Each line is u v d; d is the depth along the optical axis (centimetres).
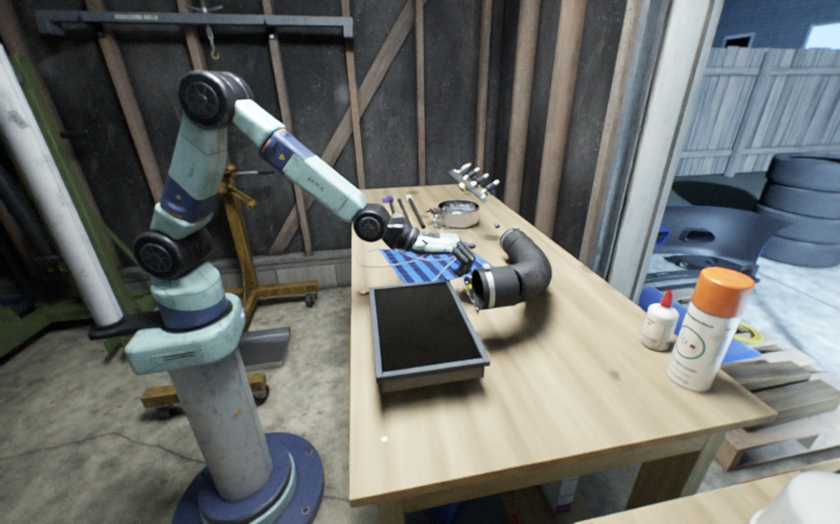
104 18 167.2
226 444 101.5
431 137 236.2
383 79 216.5
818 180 257.5
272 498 112.8
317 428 151.3
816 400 135.6
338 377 178.0
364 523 117.9
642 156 108.0
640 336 69.7
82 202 165.3
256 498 112.2
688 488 65.0
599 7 132.7
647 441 50.6
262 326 217.1
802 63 524.1
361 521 118.5
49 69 185.0
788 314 222.7
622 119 102.8
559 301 83.2
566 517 100.9
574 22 141.5
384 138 230.7
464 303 82.9
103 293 82.8
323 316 226.0
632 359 65.3
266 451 116.2
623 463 57.3
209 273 89.0
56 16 163.8
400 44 208.6
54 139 153.2
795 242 276.8
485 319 77.0
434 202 156.8
